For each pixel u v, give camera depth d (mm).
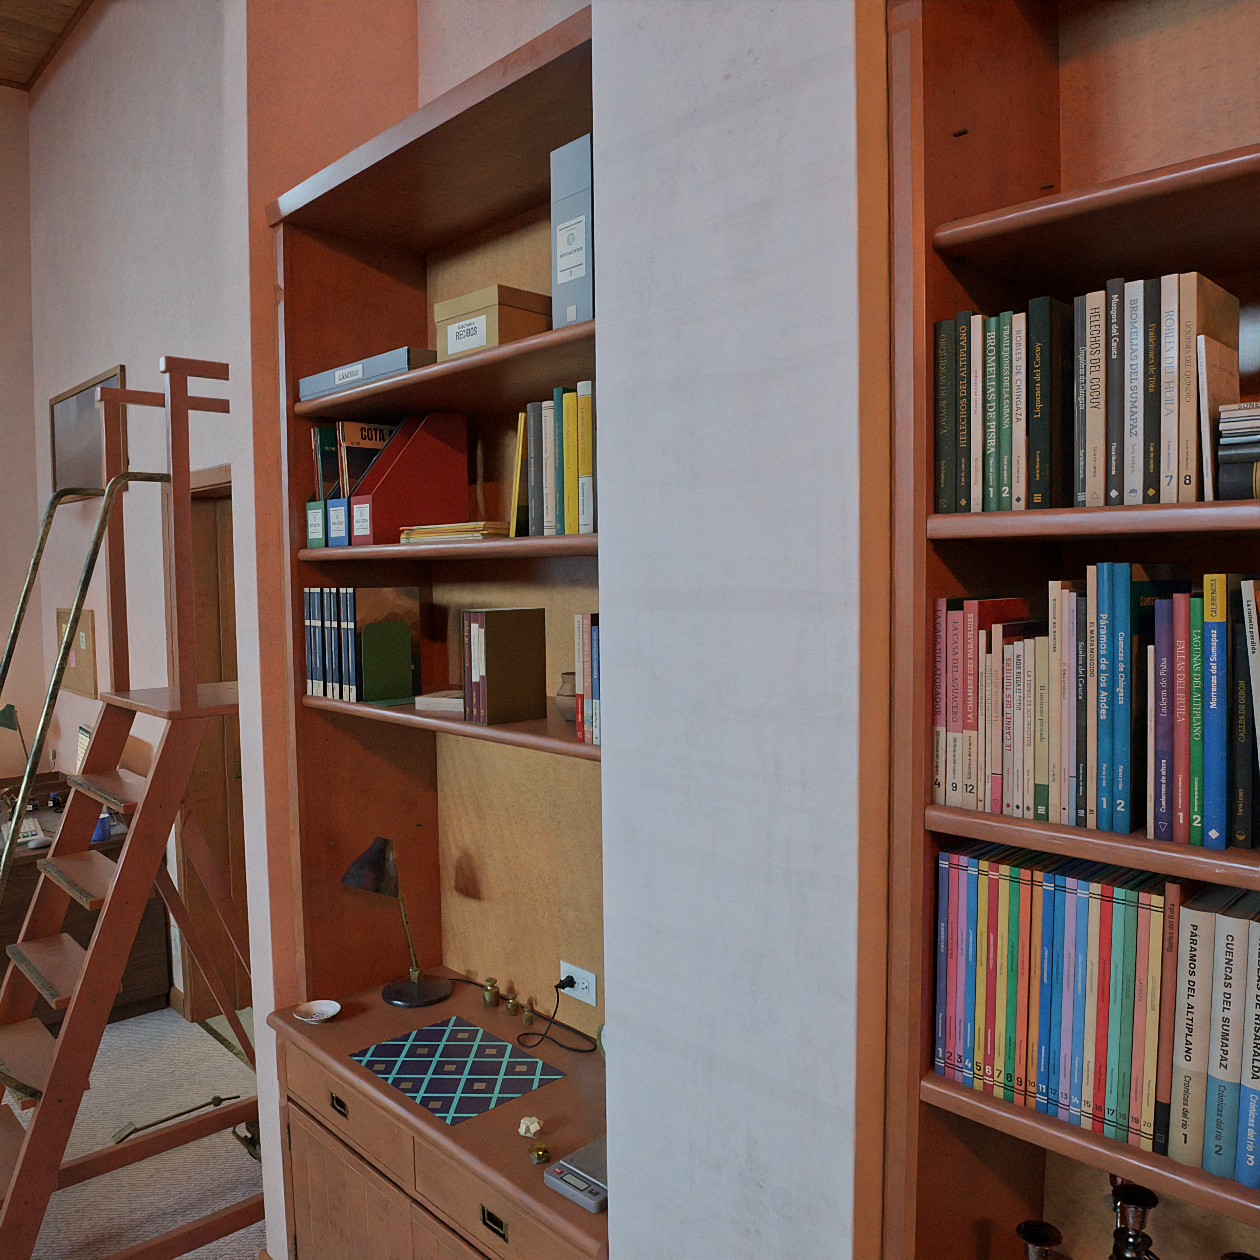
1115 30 1317
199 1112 3316
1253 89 1204
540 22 2173
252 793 2364
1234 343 1037
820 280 1157
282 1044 2322
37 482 5288
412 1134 1922
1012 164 1282
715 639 1301
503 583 2352
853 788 1161
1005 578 1299
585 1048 2152
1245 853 945
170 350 3812
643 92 1342
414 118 1814
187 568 2383
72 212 4663
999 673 1112
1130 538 1189
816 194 1154
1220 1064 964
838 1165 1200
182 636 2380
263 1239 2663
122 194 4146
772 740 1243
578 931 2221
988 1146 1335
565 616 2198
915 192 1123
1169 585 1096
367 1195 2073
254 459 2274
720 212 1258
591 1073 2043
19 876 3728
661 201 1329
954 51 1173
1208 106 1242
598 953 2177
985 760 1133
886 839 1203
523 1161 1731
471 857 2504
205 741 4000
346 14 2380
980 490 1118
